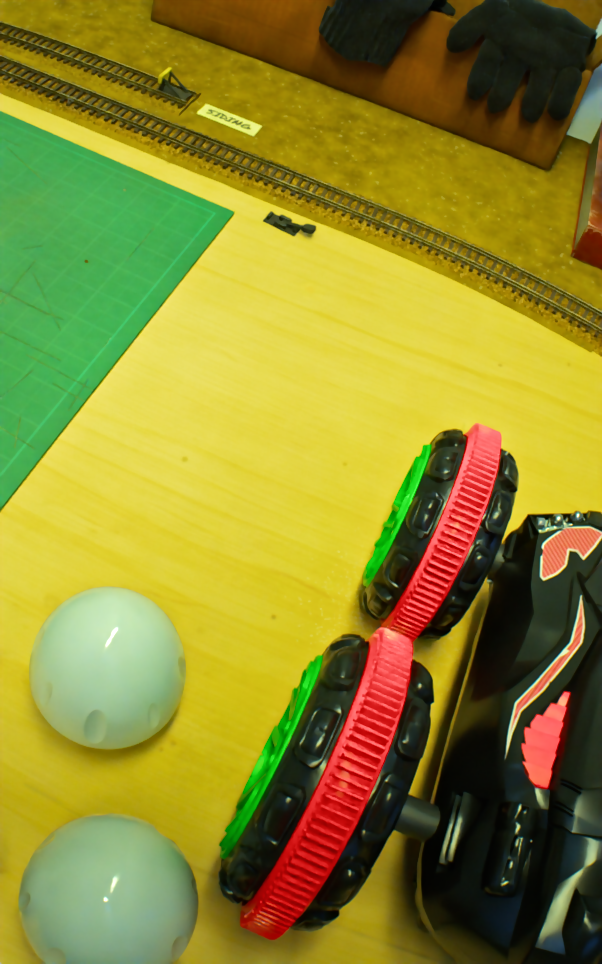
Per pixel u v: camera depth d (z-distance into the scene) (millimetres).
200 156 635
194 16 779
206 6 770
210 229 579
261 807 227
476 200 678
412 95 746
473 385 520
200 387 474
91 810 288
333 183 653
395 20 692
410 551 327
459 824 246
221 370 488
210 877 277
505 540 367
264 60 779
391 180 674
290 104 732
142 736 293
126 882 218
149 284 525
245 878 222
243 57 780
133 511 403
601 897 212
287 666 356
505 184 706
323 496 434
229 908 268
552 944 203
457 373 525
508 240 645
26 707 315
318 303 549
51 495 399
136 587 372
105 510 400
